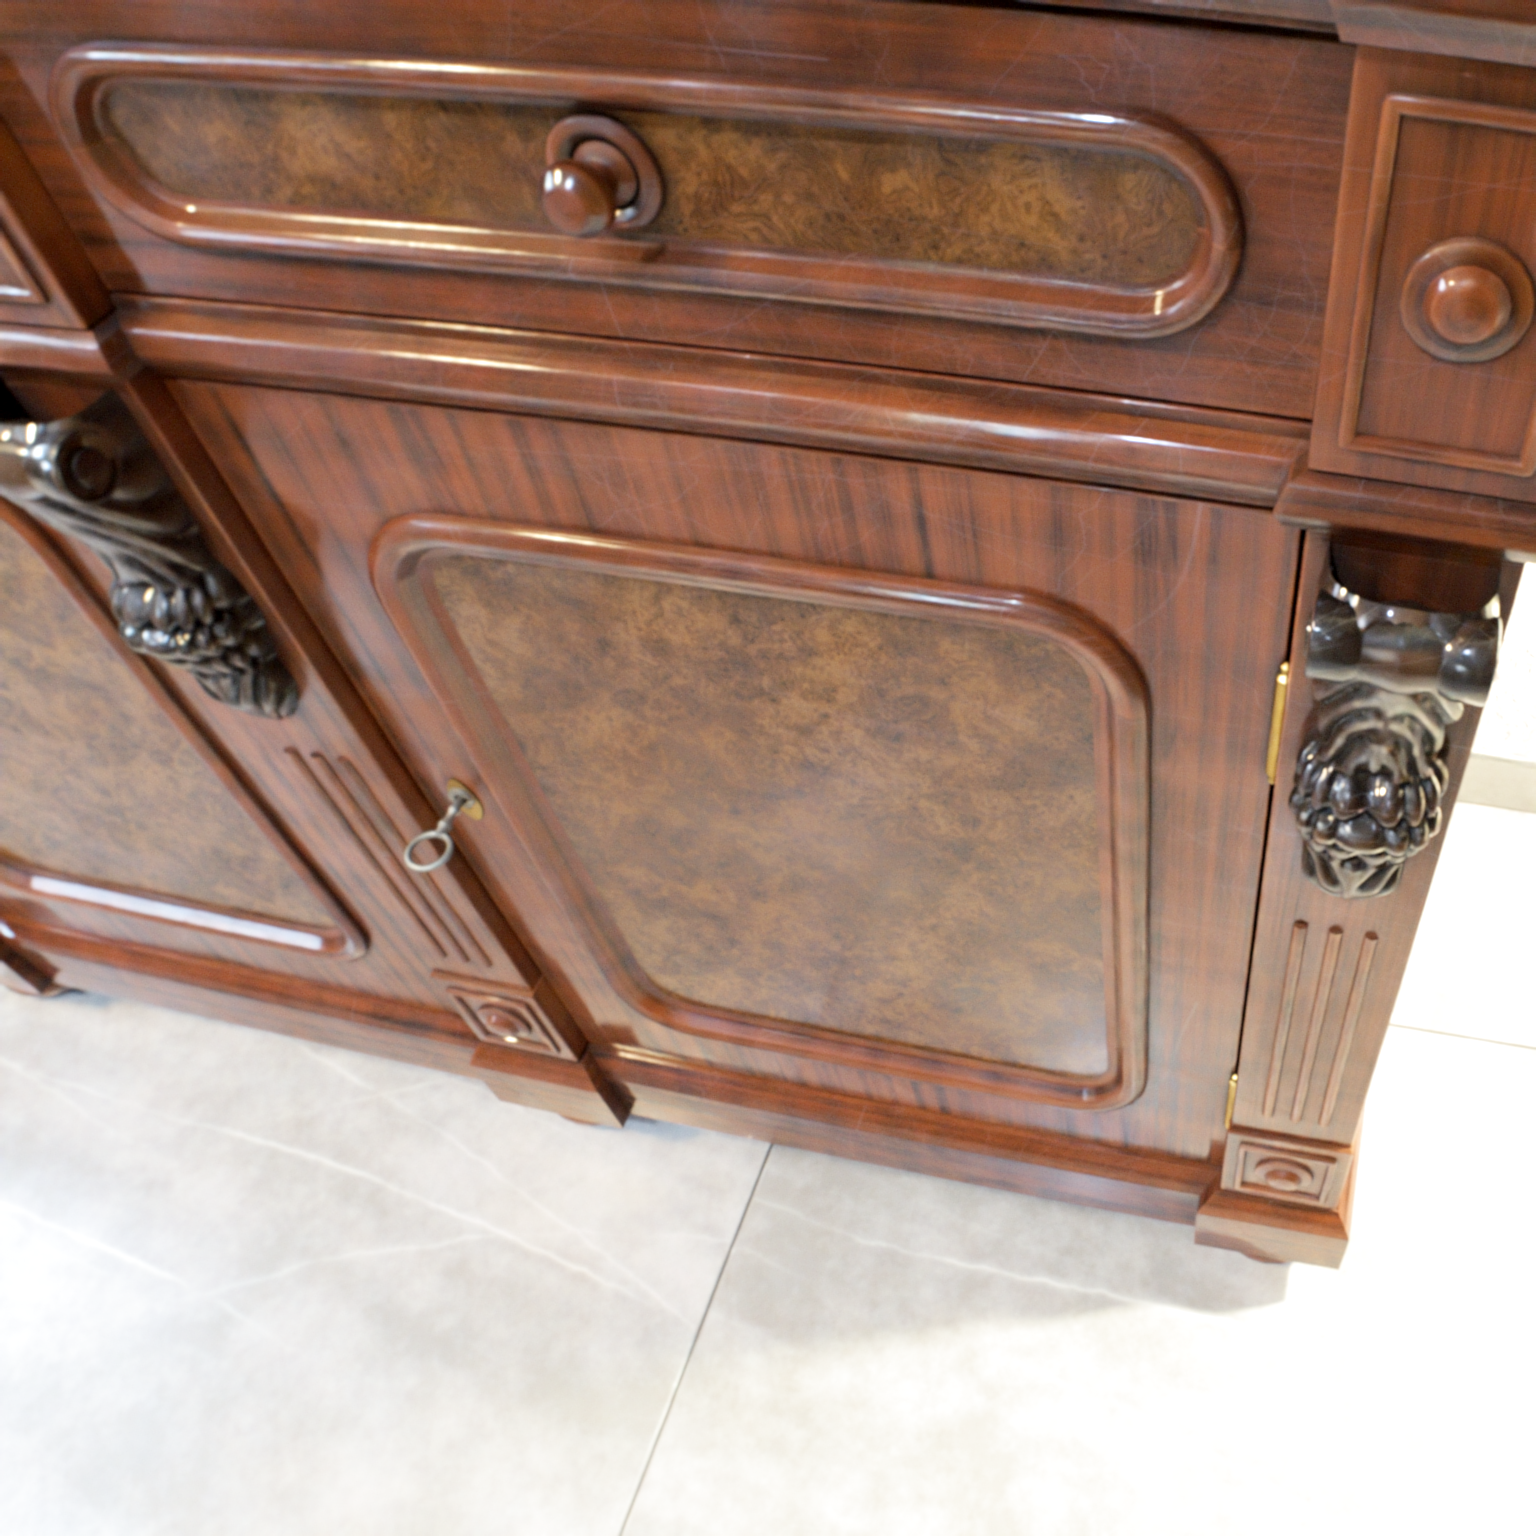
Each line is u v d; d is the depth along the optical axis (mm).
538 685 643
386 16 380
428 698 661
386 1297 966
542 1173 1038
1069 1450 926
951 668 581
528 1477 892
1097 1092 870
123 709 734
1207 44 353
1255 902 670
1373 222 364
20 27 399
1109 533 499
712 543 539
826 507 513
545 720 666
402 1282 975
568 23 375
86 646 690
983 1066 881
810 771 659
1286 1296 1005
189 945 980
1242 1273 1016
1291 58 352
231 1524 857
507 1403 924
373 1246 991
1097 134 371
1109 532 498
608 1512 882
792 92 376
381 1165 1034
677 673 617
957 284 425
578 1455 904
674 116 398
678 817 714
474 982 888
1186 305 411
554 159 411
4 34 402
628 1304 976
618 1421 921
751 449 496
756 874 745
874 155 399
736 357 463
